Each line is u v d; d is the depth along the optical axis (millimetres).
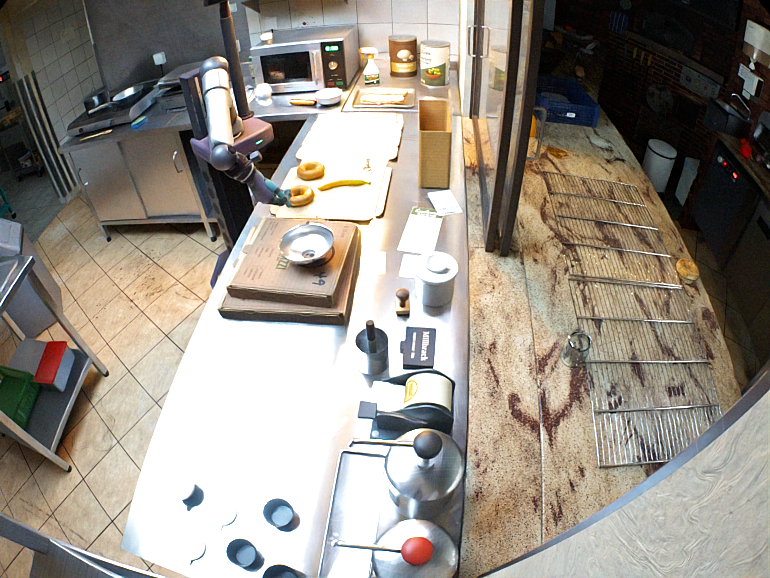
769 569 55
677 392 873
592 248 1219
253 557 693
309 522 747
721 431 132
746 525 74
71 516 1460
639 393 886
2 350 2134
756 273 1741
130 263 2623
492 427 868
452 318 1066
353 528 736
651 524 132
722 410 818
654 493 137
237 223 1977
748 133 2018
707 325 998
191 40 2215
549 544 330
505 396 915
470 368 969
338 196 1417
